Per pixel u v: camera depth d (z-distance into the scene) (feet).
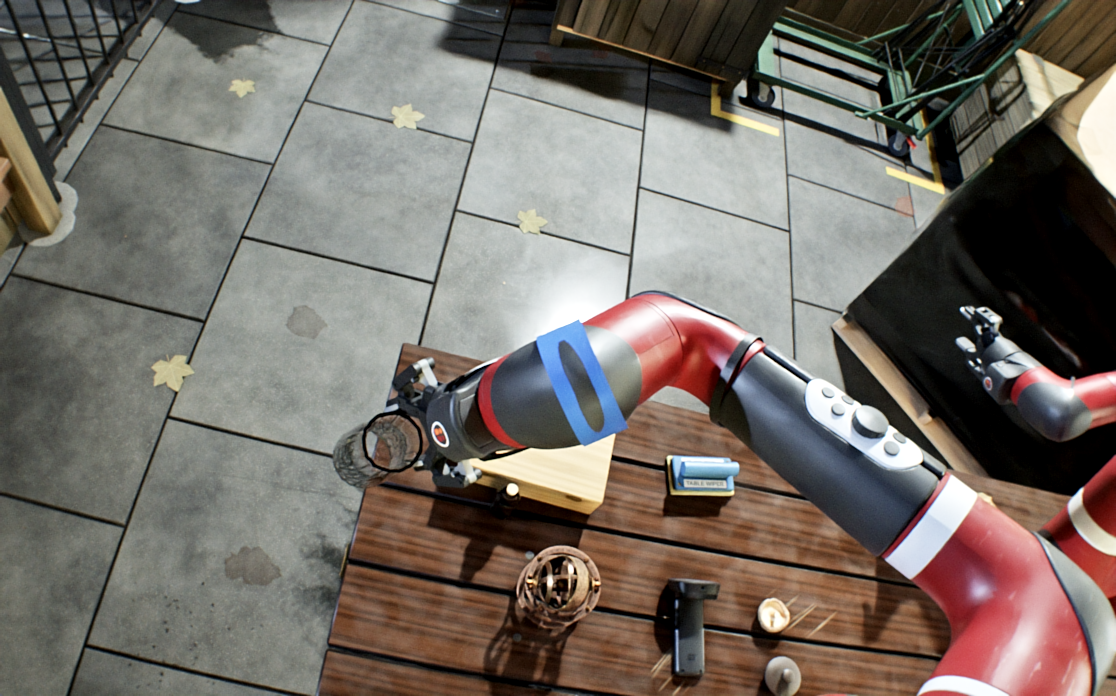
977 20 8.621
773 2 8.381
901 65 10.561
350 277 7.191
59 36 7.651
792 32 10.281
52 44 6.027
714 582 3.896
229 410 6.294
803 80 10.531
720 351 2.110
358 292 7.139
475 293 7.461
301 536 5.977
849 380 8.159
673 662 3.793
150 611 5.398
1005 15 8.195
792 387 1.999
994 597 1.669
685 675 3.743
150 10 7.579
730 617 3.982
